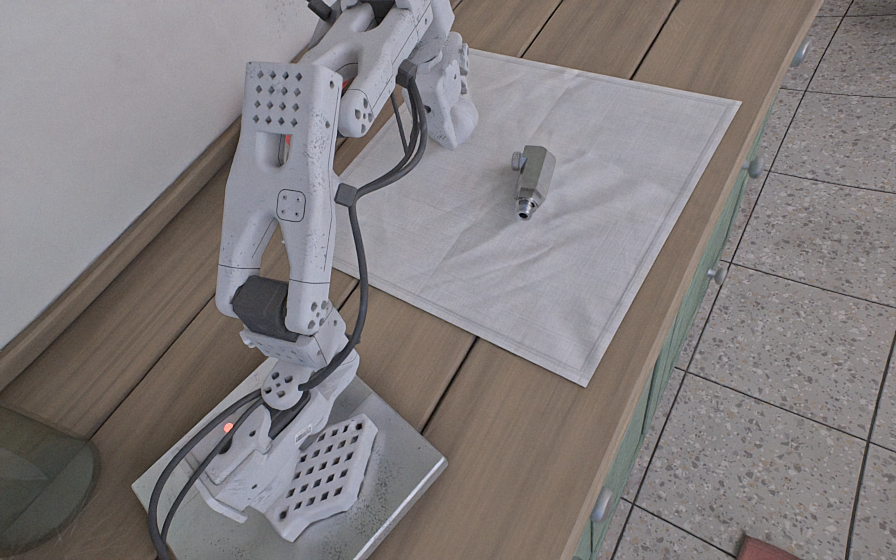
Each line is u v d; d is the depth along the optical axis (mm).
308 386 347
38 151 492
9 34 456
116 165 548
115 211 562
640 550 1063
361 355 459
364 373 449
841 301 1244
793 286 1283
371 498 378
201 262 556
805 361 1189
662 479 1121
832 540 1022
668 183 486
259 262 344
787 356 1202
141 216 578
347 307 488
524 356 426
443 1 414
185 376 484
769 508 1060
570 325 432
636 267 448
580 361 414
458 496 382
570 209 493
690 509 1083
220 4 586
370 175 571
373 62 345
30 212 501
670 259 447
